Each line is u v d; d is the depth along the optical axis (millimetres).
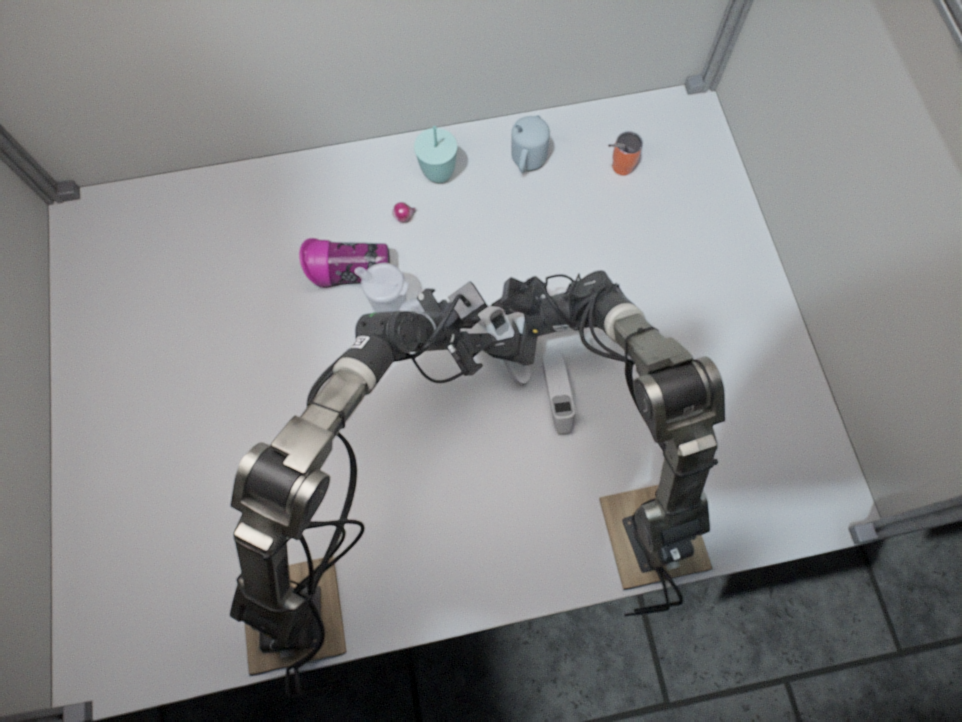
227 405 1311
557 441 1295
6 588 1091
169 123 1353
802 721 1948
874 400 1206
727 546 1237
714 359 1351
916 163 1002
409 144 1504
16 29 1112
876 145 1077
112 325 1361
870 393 1213
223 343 1351
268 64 1273
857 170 1132
